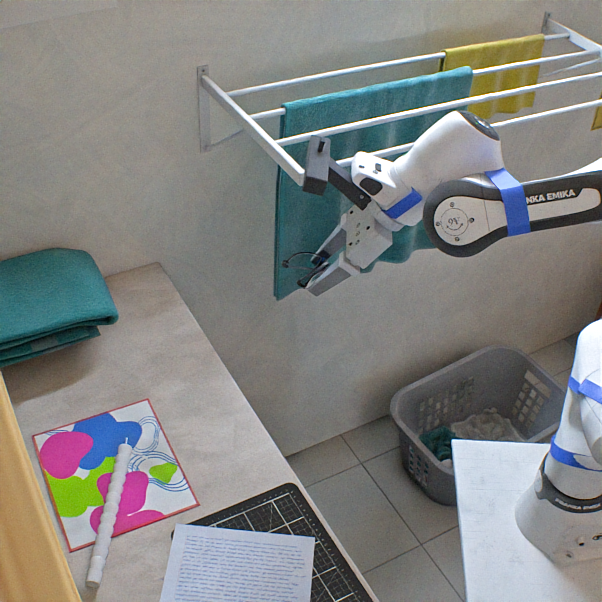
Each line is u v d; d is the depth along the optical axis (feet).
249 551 3.693
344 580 3.594
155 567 3.608
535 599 3.821
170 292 5.149
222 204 5.392
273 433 7.423
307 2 4.713
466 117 3.290
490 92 5.534
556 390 7.570
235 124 5.029
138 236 5.198
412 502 7.414
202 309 5.926
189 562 3.629
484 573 3.938
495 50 5.328
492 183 3.254
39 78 4.162
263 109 5.064
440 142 3.325
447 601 6.608
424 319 7.502
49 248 4.893
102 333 4.822
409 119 4.882
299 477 7.596
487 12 5.479
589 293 8.924
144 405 4.375
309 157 3.488
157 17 4.291
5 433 0.938
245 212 5.542
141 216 5.109
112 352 4.700
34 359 4.621
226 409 4.396
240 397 4.470
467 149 3.289
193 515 3.846
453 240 3.122
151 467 4.048
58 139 4.457
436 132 3.348
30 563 0.803
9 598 0.769
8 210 4.573
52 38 4.056
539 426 7.852
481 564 3.979
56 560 0.810
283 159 3.936
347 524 7.200
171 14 4.322
